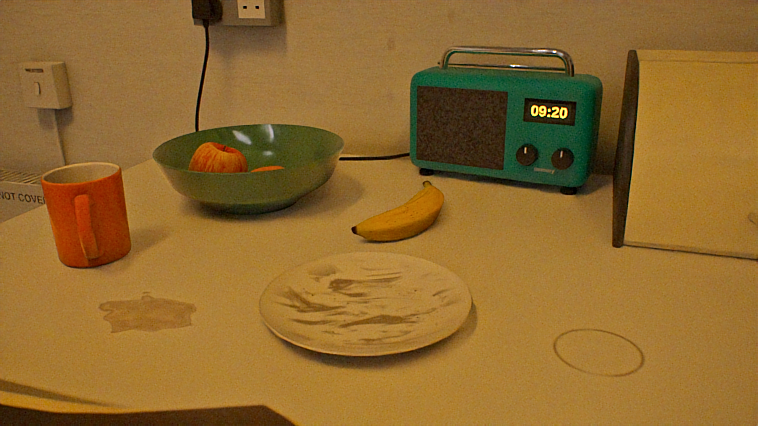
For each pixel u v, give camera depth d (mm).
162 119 1225
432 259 700
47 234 786
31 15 1244
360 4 1025
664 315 582
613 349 532
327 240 754
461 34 989
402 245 737
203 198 786
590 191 898
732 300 605
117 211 695
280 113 1138
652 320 574
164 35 1162
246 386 494
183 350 542
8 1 1251
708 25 877
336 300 608
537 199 872
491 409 463
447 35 997
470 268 678
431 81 911
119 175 695
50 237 777
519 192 900
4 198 1303
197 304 616
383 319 574
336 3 1037
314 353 534
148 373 512
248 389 490
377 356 529
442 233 767
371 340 541
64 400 494
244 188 764
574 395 477
